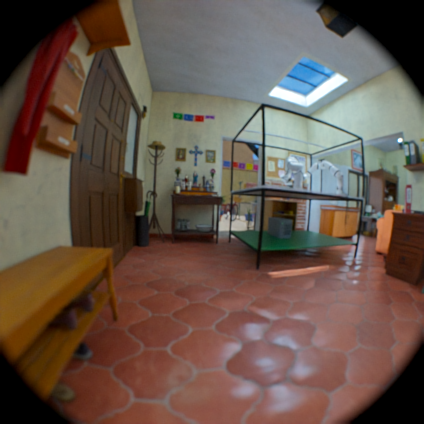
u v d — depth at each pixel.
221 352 0.673
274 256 2.185
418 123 0.981
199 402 0.412
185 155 2.997
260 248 1.705
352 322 0.754
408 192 1.052
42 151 0.576
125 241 2.017
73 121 0.722
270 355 0.636
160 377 0.510
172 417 0.341
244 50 1.695
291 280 1.448
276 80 2.272
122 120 1.621
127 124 1.766
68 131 0.738
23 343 0.195
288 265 1.840
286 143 3.307
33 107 0.357
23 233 0.497
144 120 2.520
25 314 0.226
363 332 0.642
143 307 1.001
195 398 0.428
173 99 2.840
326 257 2.079
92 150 1.097
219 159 3.125
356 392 0.319
